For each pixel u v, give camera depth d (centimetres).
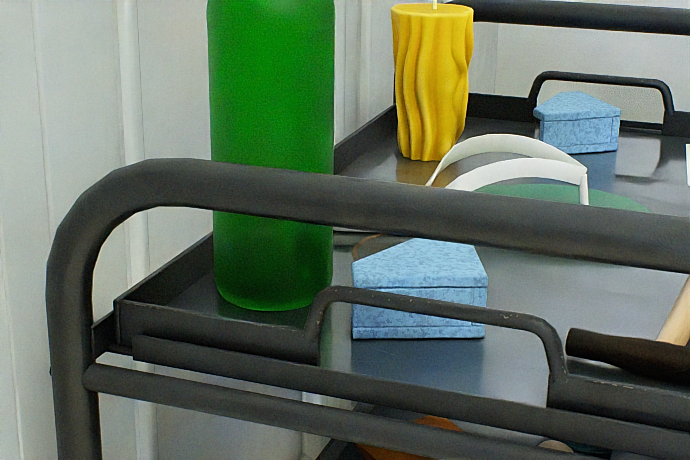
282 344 60.4
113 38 70.4
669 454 53.8
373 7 116.6
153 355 62.6
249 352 61.3
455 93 96.9
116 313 63.5
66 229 59.5
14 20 60.9
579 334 61.6
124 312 63.3
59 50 65.1
